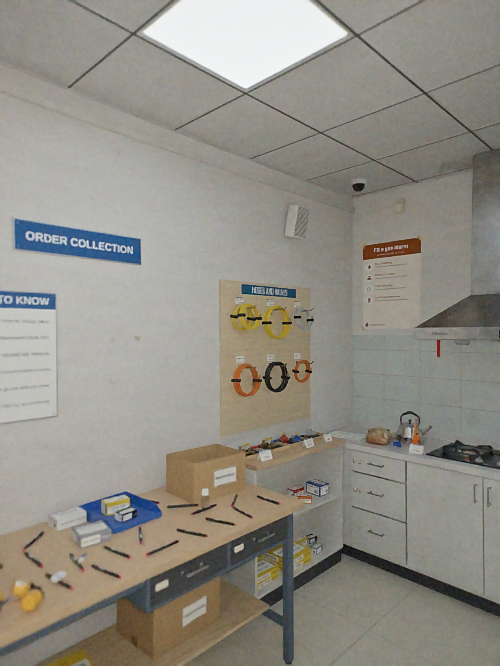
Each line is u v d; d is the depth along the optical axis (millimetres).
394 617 2704
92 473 2282
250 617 2346
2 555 1796
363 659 2366
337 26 1741
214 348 2842
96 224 2283
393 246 3691
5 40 1832
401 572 3135
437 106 2346
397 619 2686
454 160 3095
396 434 3370
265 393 3151
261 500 2339
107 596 1563
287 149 2880
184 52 1894
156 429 2545
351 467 3318
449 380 3396
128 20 1705
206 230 2788
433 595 2928
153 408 2529
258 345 3096
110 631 2248
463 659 2377
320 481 3359
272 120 2489
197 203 2736
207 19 1699
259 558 2998
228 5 1629
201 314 2765
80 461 2237
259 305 3099
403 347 3638
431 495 2917
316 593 2940
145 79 2092
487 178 2933
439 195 3438
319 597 2897
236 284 2944
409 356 3605
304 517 3474
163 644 2084
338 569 3230
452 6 1646
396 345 3679
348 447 3312
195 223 2727
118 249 2362
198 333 2750
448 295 3400
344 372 3885
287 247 3334
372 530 3210
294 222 3215
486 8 1661
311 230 3537
